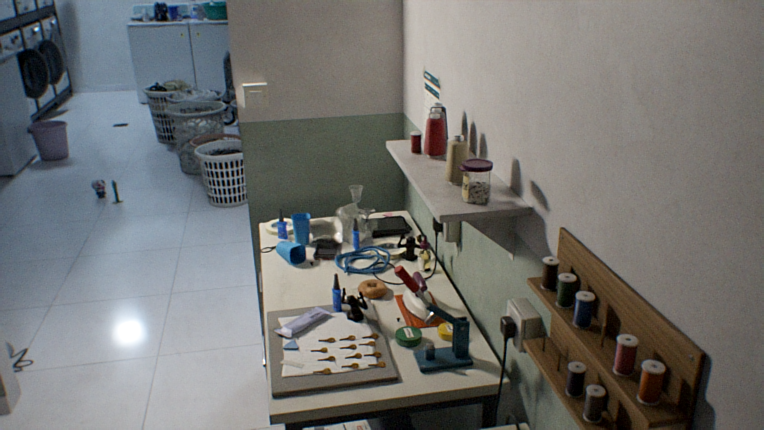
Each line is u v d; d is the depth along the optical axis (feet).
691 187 2.836
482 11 5.209
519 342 4.646
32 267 13.068
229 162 15.360
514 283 5.054
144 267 12.995
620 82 3.318
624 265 3.439
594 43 3.537
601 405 3.577
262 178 8.414
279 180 8.467
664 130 2.990
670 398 3.076
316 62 7.996
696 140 2.775
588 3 3.561
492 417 5.335
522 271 4.867
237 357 10.113
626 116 3.291
